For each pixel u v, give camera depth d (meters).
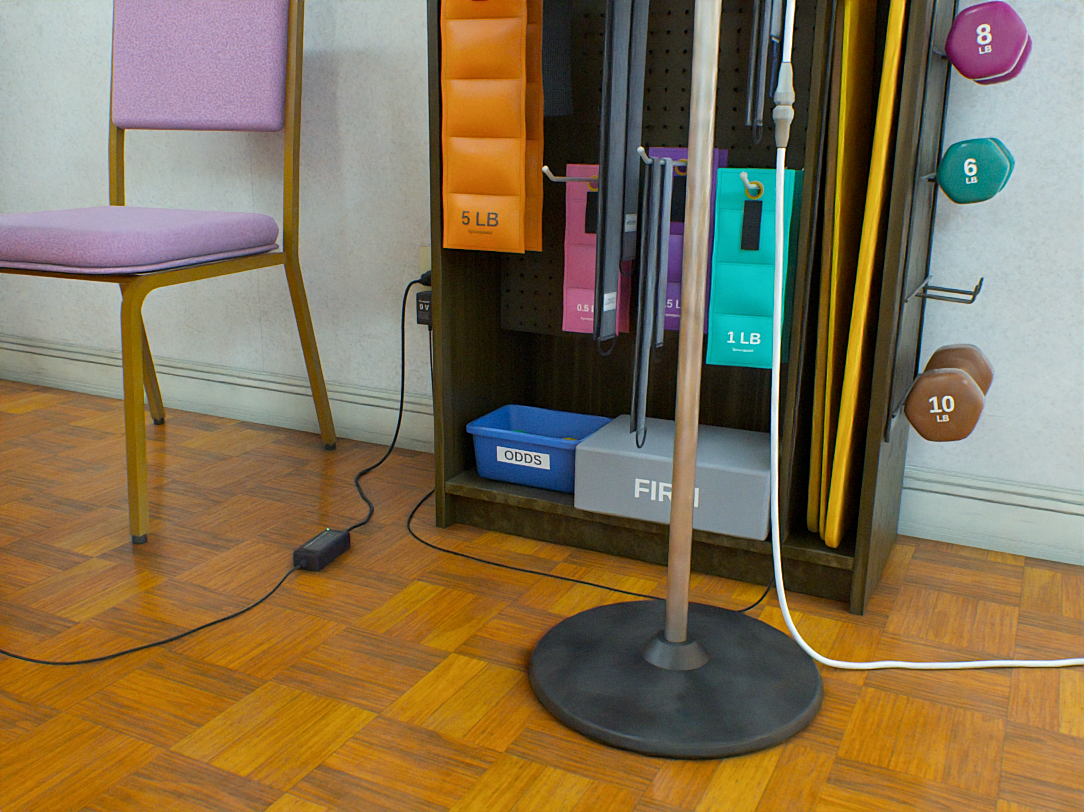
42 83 2.242
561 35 1.305
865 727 1.103
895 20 1.164
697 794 0.989
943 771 1.029
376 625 1.312
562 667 1.175
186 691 1.155
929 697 1.163
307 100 1.947
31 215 1.714
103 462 1.919
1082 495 1.506
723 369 1.673
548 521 1.572
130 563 1.485
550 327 1.669
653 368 1.727
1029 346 1.493
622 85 1.295
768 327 1.294
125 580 1.430
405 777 1.008
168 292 2.223
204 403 2.245
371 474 1.873
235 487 1.798
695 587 1.432
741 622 1.288
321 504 1.724
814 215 1.169
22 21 2.224
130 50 1.885
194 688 1.161
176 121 1.862
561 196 1.601
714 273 1.299
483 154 1.418
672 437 1.509
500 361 1.720
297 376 2.119
